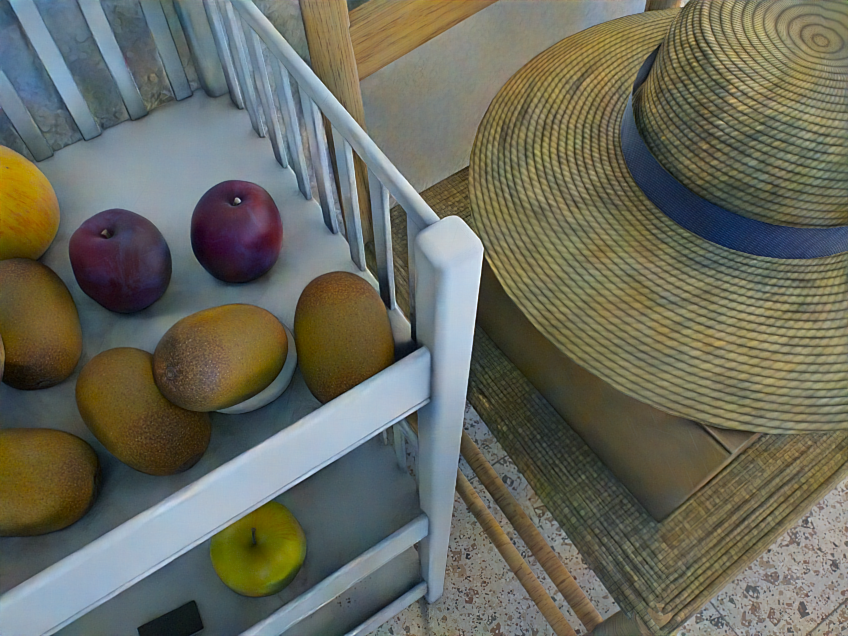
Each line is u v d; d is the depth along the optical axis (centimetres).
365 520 62.2
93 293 37.5
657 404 40.8
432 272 27.5
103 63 47.2
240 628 57.8
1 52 42.8
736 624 90.3
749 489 53.5
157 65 49.6
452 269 27.1
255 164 45.7
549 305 43.6
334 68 49.8
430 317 30.6
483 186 48.8
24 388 35.7
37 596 28.6
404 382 34.0
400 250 64.6
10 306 34.9
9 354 34.5
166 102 52.2
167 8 46.9
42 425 36.8
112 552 29.5
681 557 50.9
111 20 45.3
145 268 37.2
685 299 42.4
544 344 52.0
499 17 65.9
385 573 86.9
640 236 44.6
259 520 56.0
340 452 36.1
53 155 46.2
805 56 39.6
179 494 29.9
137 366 33.6
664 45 42.6
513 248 45.7
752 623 90.3
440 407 37.8
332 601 85.3
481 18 64.6
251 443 36.3
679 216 43.2
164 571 60.1
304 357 34.9
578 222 45.5
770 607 91.3
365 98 63.7
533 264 44.8
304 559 60.6
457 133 75.4
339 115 31.3
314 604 57.1
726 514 52.6
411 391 35.3
